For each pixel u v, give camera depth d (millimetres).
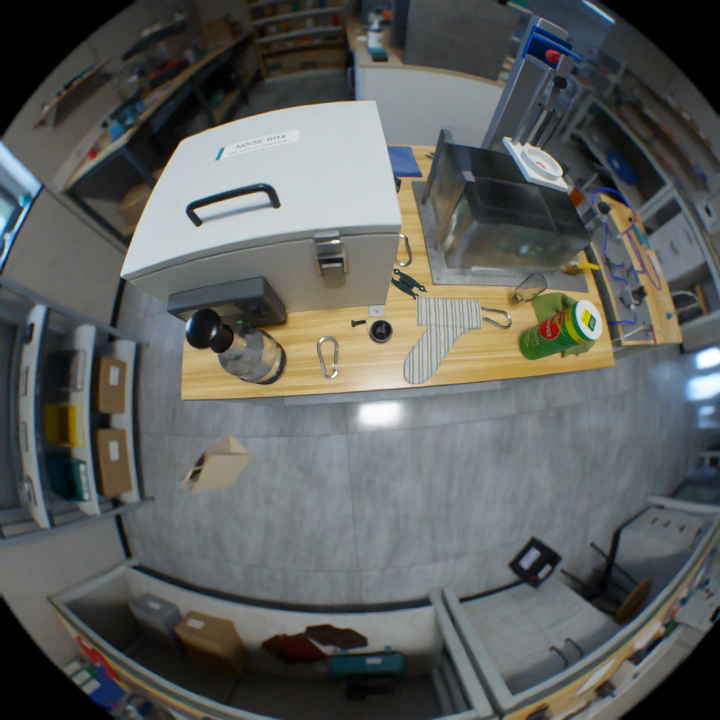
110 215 1035
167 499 1107
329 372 463
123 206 994
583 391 1250
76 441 658
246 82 1597
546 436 1205
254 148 282
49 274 625
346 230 262
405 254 507
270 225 253
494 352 474
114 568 766
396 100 732
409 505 1144
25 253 396
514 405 1233
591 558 1045
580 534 1088
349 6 920
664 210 1110
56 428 664
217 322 252
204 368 461
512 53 2371
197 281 316
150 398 1206
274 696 571
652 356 1307
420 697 602
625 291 463
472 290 496
